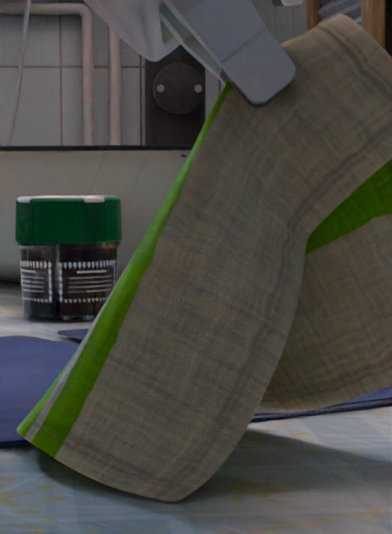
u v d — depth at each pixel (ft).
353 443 1.694
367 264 1.587
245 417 1.467
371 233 1.580
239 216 1.525
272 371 1.486
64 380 1.573
